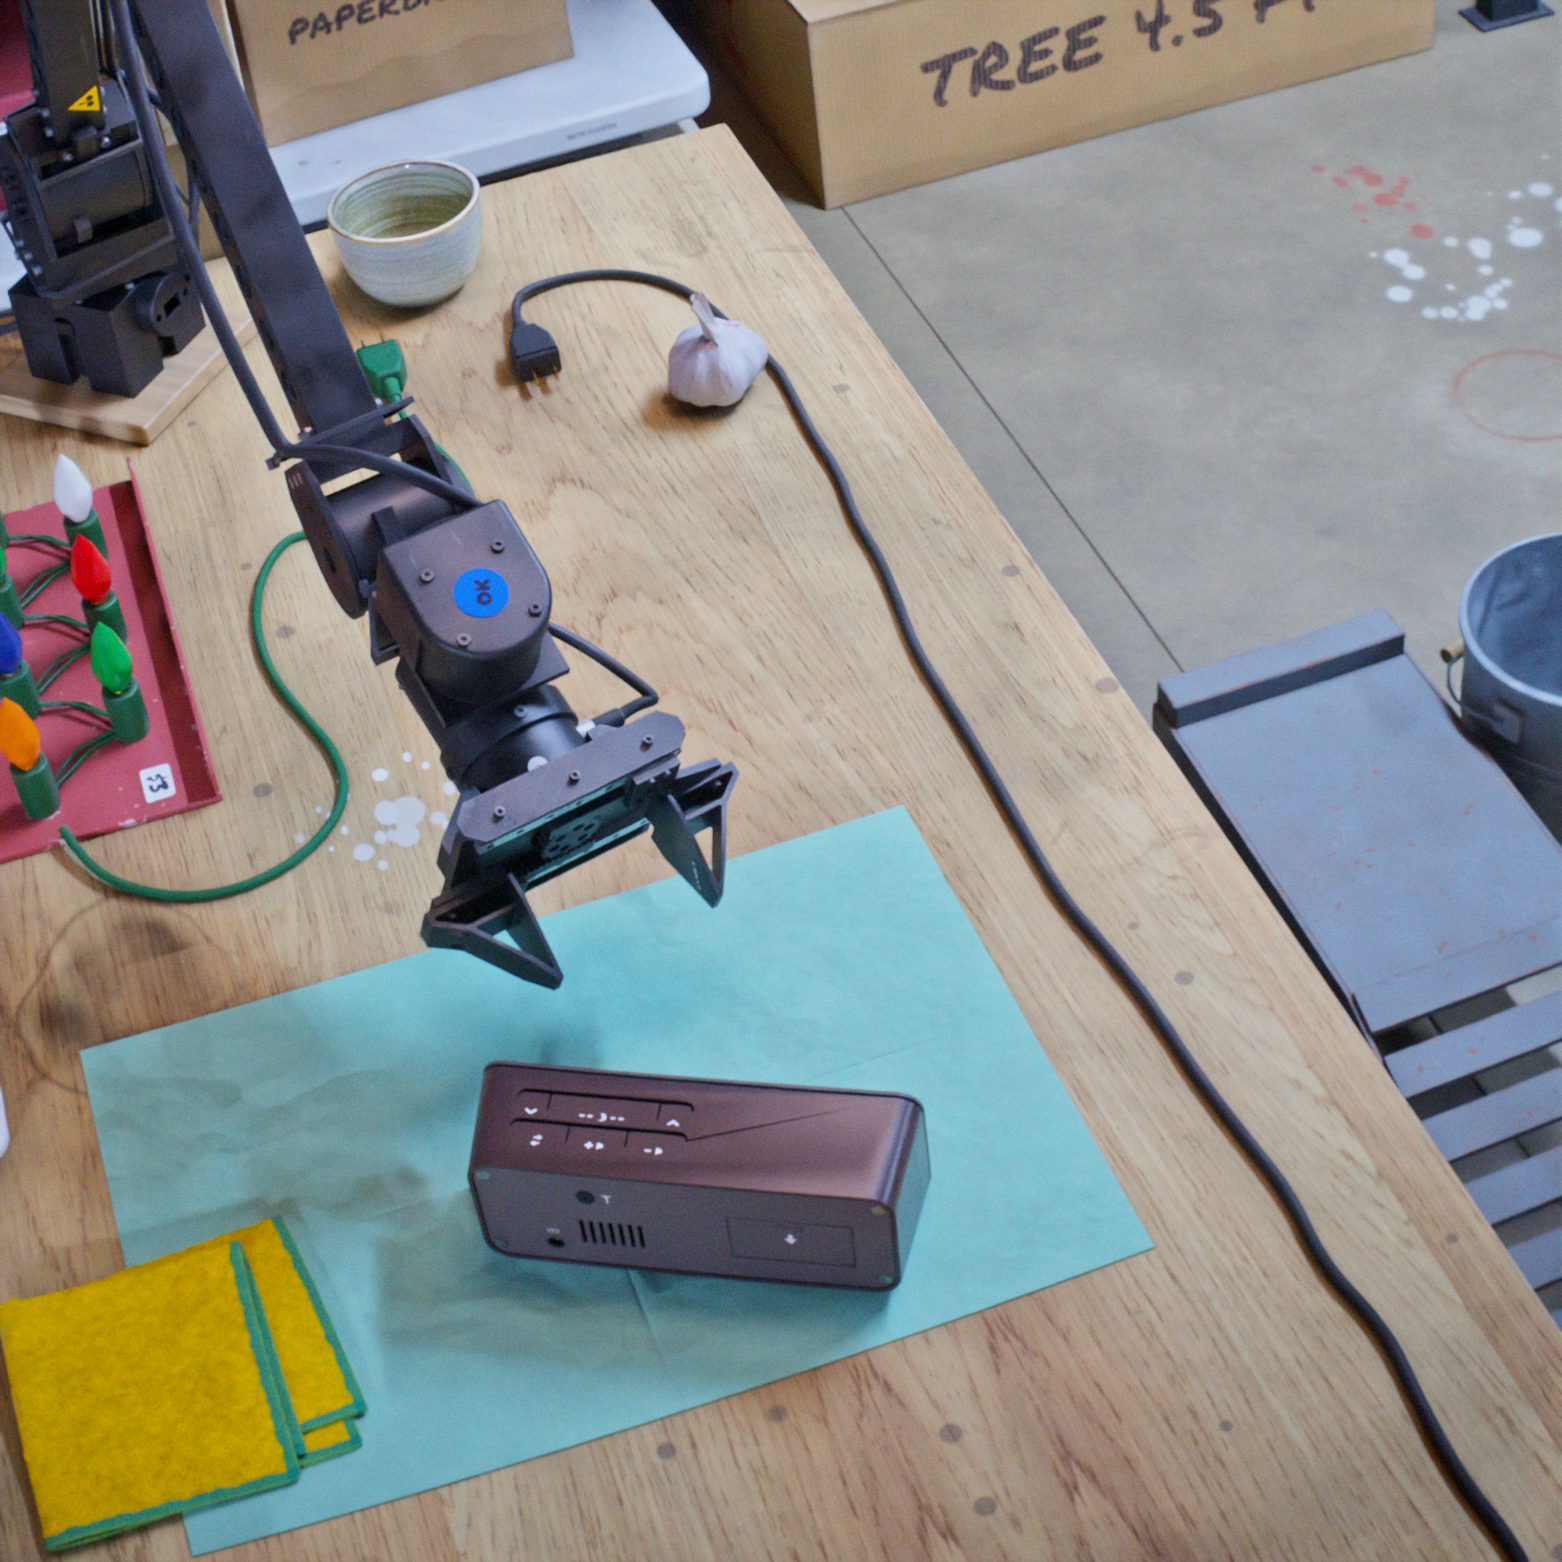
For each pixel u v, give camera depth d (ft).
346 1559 3.360
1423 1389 3.350
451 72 10.880
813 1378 3.515
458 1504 3.414
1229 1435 3.344
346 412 4.112
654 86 10.774
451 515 4.094
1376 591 8.831
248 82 10.684
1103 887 4.185
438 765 4.613
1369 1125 3.727
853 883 4.263
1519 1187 6.409
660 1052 4.027
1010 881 4.224
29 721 4.509
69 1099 4.084
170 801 4.598
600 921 4.266
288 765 4.658
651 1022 4.079
